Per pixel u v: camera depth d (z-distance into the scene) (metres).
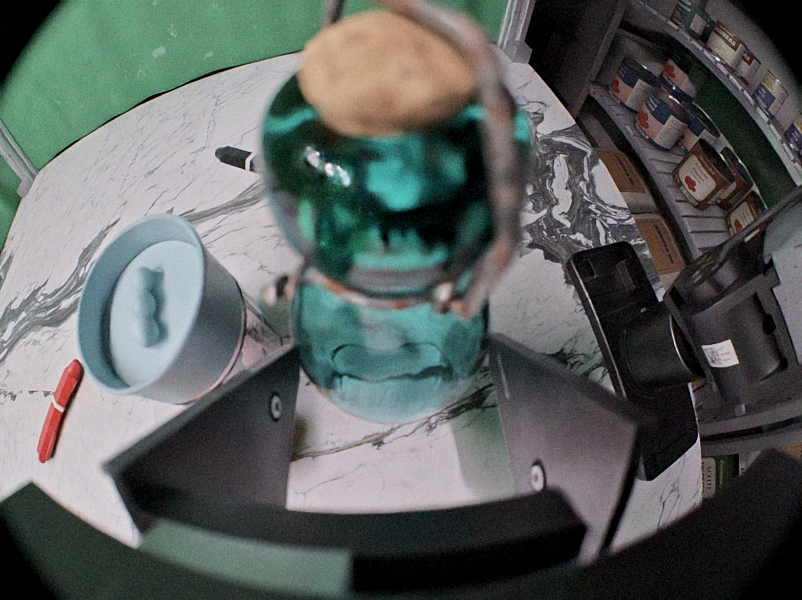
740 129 0.516
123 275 0.115
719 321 0.093
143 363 0.102
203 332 0.102
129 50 0.237
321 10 0.297
